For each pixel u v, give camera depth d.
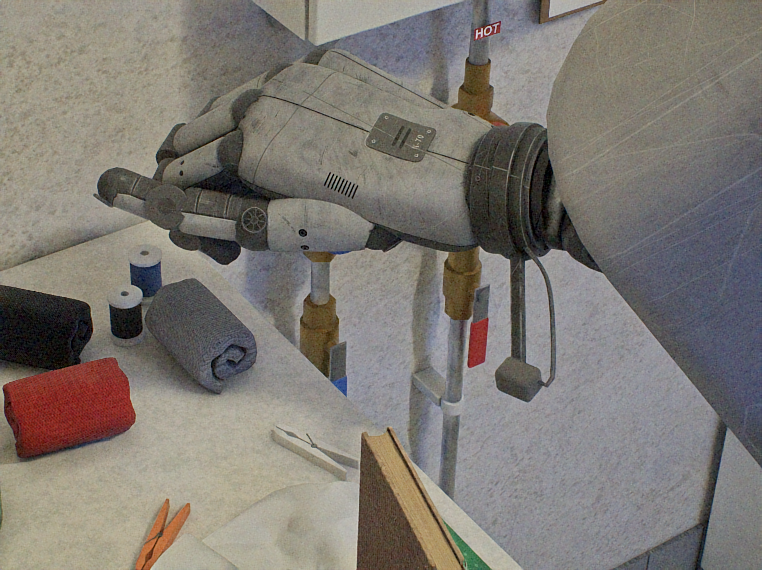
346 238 1.197
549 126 0.187
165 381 1.408
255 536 1.262
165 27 1.492
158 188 1.209
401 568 1.050
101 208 1.552
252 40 1.553
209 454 1.342
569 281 1.996
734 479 2.338
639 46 0.176
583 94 0.181
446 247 1.195
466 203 1.177
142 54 1.493
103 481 1.315
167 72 1.517
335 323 1.702
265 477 1.324
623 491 2.291
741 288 0.174
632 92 0.175
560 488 2.202
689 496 2.395
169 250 1.549
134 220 1.581
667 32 0.173
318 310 1.681
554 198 1.171
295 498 1.266
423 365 1.922
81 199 1.534
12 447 1.341
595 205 0.179
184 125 1.273
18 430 1.314
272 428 1.368
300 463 1.337
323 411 1.386
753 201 0.168
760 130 0.164
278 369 1.425
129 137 1.530
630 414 2.208
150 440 1.352
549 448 2.143
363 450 1.084
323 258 1.645
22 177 1.486
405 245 1.806
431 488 1.320
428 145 1.194
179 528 1.274
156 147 1.553
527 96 1.797
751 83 0.164
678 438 2.303
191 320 1.386
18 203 1.497
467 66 1.645
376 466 1.062
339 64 1.251
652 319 0.183
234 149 1.193
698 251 0.174
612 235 0.179
